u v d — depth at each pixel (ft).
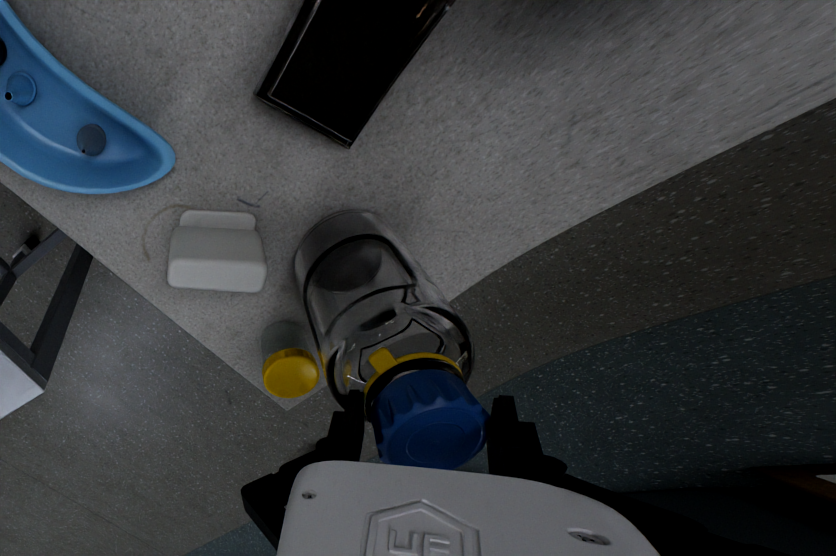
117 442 5.687
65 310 2.039
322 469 0.673
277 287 1.366
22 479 6.408
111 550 7.252
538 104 1.031
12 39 1.042
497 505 0.540
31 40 0.952
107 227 1.320
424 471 0.611
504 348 4.183
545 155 1.079
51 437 5.788
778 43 1.027
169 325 4.532
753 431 4.533
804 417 4.426
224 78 1.049
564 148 1.074
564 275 3.736
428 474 0.605
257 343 1.496
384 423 0.769
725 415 4.451
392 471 0.629
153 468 5.903
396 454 0.783
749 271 3.743
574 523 0.509
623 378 4.274
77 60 1.065
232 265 1.118
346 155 1.115
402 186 1.139
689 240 3.607
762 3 0.999
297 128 1.095
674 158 1.099
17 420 5.673
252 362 1.544
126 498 6.372
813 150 3.378
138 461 5.857
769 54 1.033
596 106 1.040
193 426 5.346
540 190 1.118
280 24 0.971
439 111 1.034
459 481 0.581
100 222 1.313
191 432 5.411
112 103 1.018
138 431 5.517
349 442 0.772
